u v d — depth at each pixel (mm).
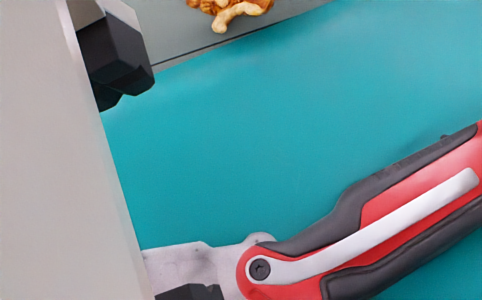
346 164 298
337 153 299
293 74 306
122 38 150
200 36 326
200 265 288
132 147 312
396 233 267
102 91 159
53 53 103
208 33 326
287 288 274
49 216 90
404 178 273
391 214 268
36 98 95
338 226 274
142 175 310
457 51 297
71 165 98
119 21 152
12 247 82
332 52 305
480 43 296
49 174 93
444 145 274
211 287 151
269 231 299
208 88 311
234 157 305
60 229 91
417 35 300
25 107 93
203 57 313
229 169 305
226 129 307
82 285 91
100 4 146
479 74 294
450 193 269
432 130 294
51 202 91
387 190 273
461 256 286
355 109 300
